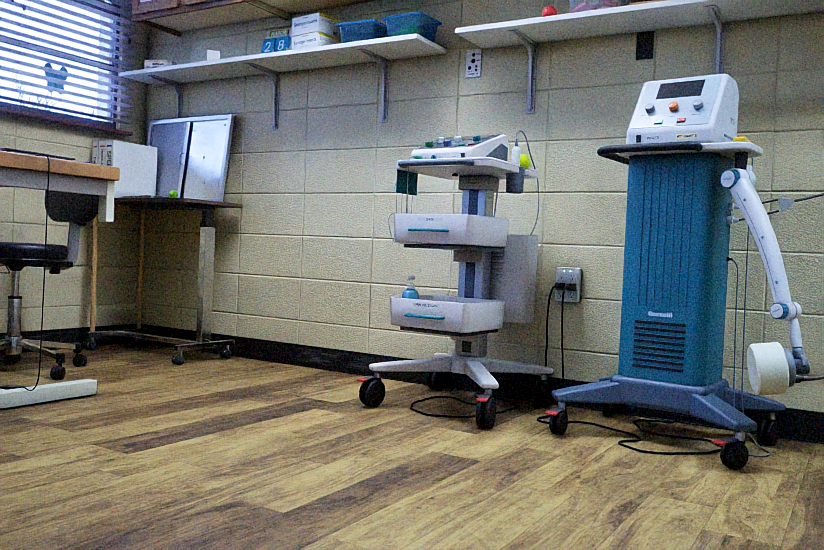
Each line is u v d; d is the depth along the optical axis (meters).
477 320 2.558
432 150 2.696
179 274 4.040
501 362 2.834
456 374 3.166
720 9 2.493
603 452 2.227
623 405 2.802
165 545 1.402
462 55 3.159
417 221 2.605
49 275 3.734
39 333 3.700
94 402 2.598
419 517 1.611
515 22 2.764
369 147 3.402
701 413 2.229
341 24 3.211
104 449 2.024
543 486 1.869
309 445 2.158
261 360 3.720
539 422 2.595
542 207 2.973
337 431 2.339
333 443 2.192
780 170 2.535
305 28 3.338
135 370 3.274
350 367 3.450
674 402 2.309
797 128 2.508
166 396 2.753
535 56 2.986
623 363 2.423
